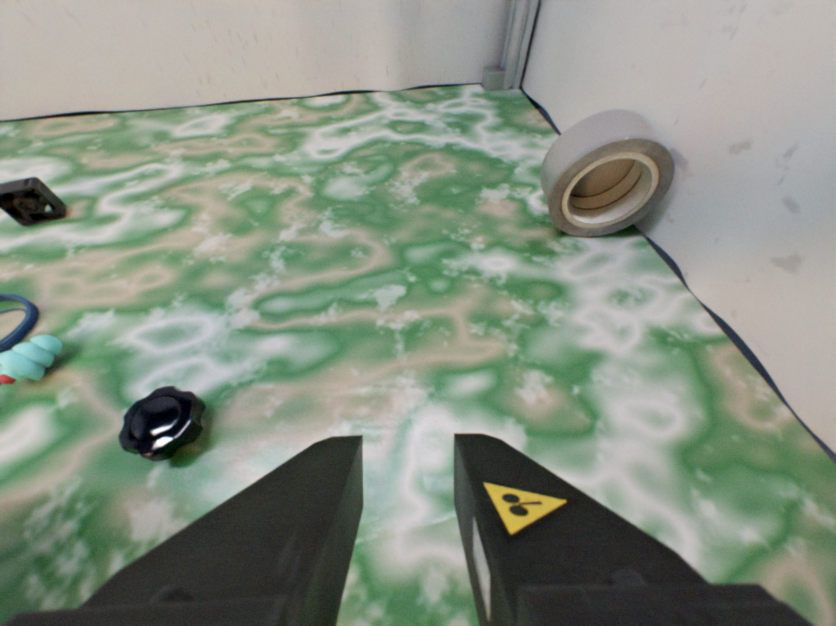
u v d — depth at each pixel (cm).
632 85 37.9
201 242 36.7
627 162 36.2
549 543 6.5
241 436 25.5
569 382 28.6
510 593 5.4
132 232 37.3
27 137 47.3
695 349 30.7
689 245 34.8
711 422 26.9
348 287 33.7
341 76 55.6
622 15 36.8
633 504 23.6
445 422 26.5
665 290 34.5
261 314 31.7
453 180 44.0
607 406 27.5
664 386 28.6
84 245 36.1
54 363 28.5
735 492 24.2
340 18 49.7
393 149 47.7
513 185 43.7
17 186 35.1
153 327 30.6
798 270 26.3
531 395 27.9
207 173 43.6
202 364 28.7
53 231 37.2
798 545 22.5
